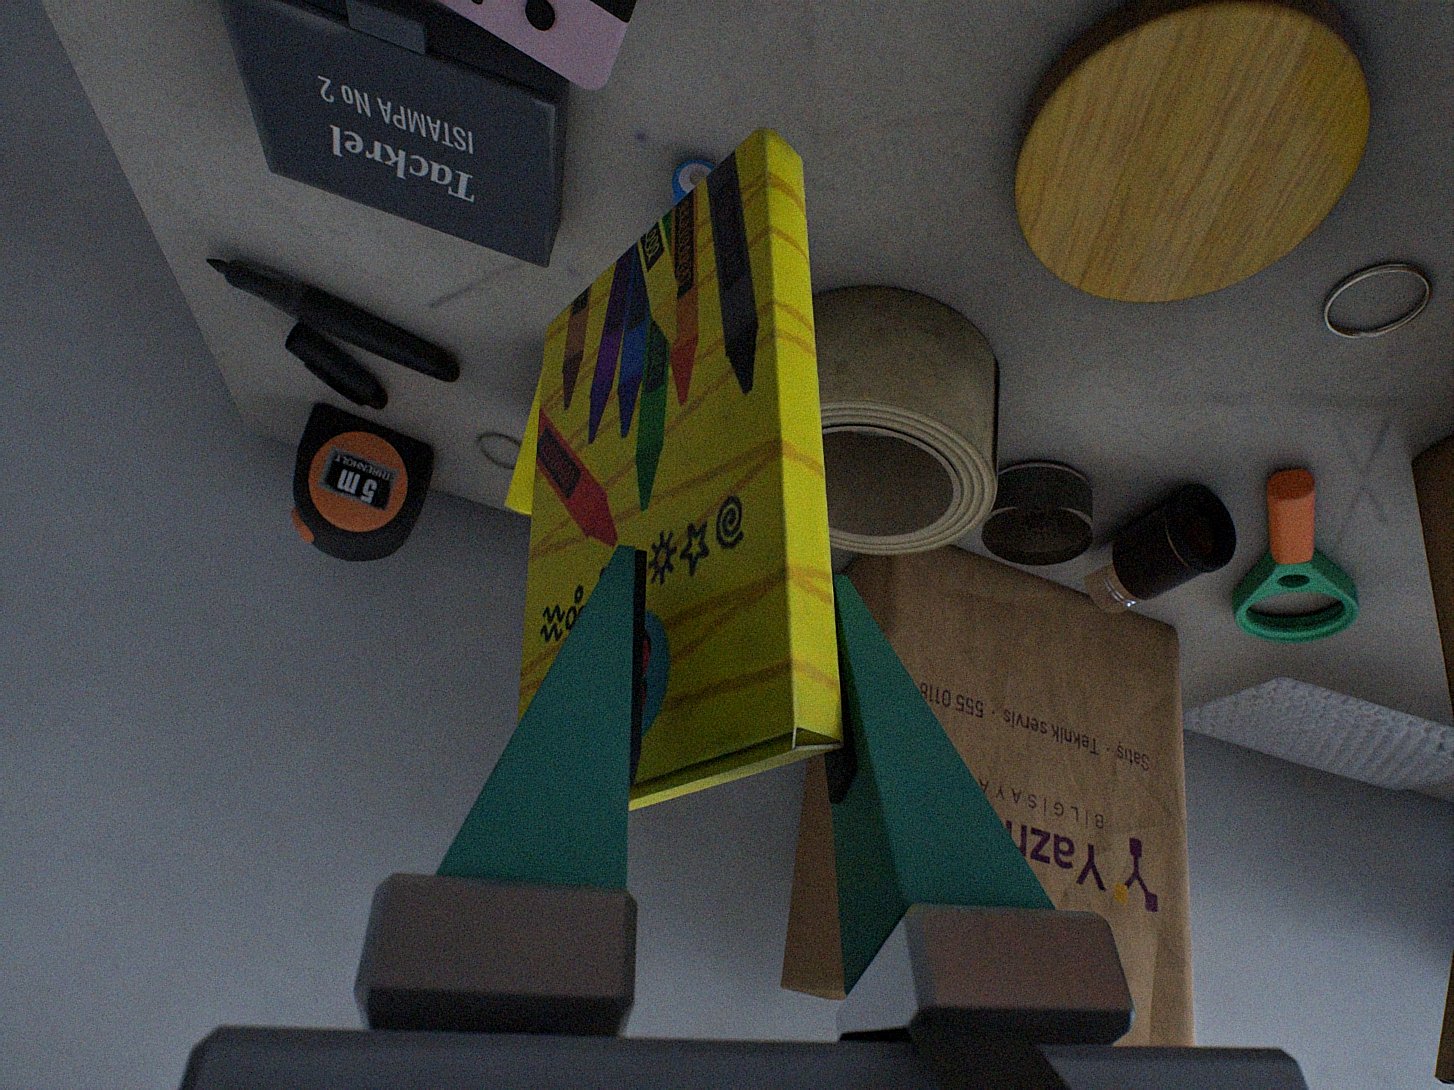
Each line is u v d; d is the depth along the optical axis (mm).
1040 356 359
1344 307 309
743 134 296
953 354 337
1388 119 250
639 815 543
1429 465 357
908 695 126
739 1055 73
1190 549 395
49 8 304
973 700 469
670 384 155
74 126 598
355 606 541
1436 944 663
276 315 433
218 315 442
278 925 474
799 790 575
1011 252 317
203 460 546
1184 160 258
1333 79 230
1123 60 236
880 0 249
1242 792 663
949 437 332
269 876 480
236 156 347
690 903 533
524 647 168
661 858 538
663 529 146
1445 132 250
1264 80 234
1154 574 418
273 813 491
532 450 400
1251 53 228
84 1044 435
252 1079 64
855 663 128
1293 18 220
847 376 328
